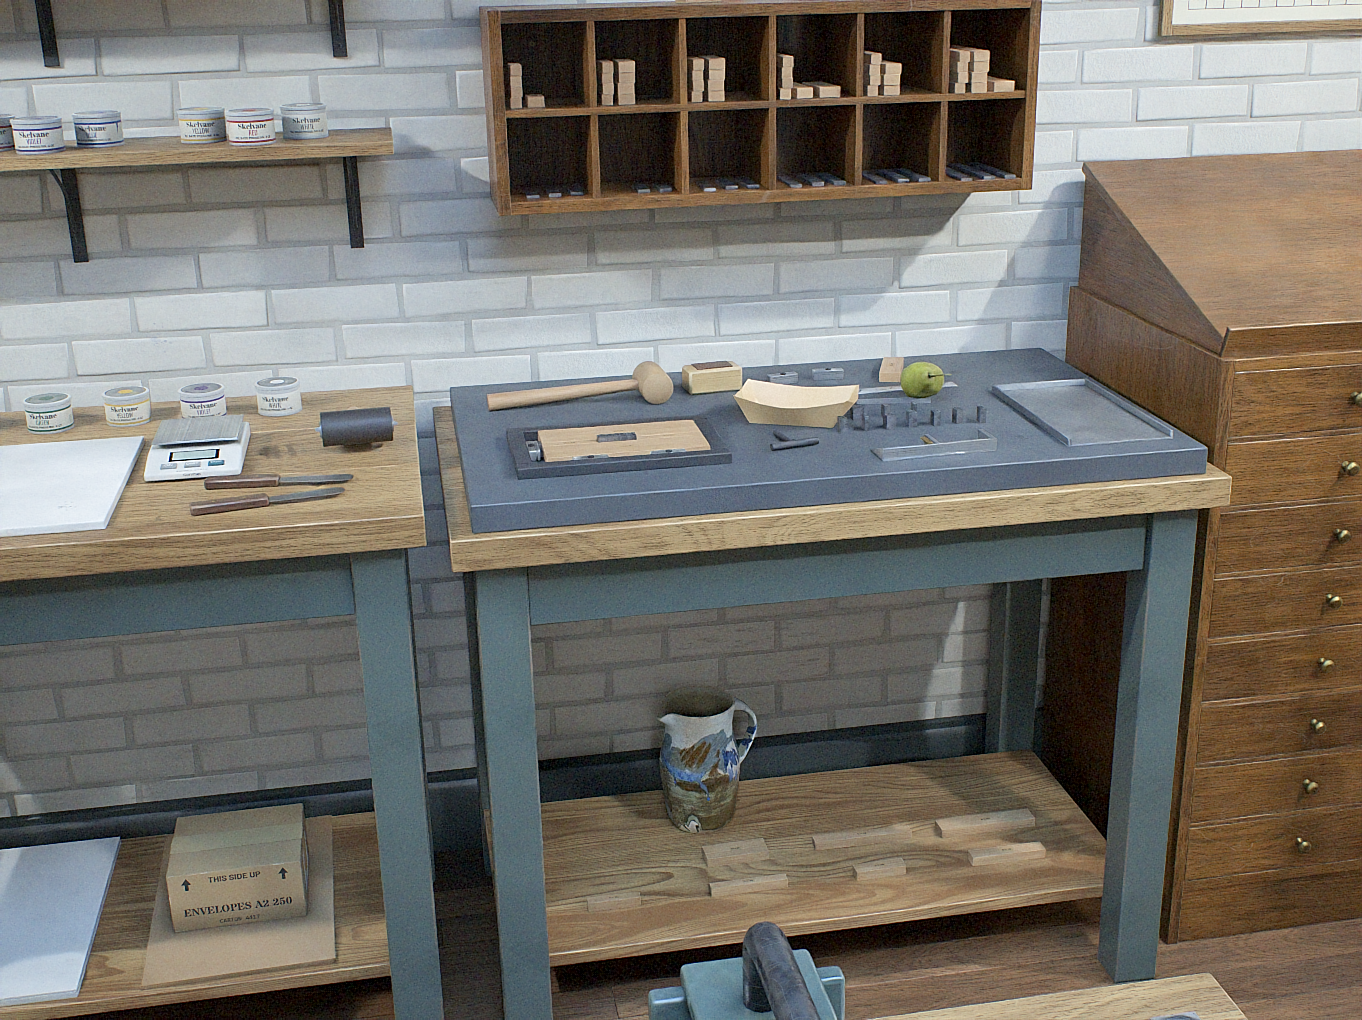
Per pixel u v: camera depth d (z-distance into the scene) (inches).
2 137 91.41
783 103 96.56
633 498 83.29
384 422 90.01
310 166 99.88
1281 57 109.20
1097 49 106.78
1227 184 105.86
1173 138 109.73
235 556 79.61
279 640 109.80
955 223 108.96
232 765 112.18
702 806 106.36
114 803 111.51
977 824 107.07
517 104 95.12
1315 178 107.09
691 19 100.74
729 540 84.24
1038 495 86.72
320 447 91.96
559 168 102.28
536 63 99.89
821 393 96.52
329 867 102.79
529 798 88.41
